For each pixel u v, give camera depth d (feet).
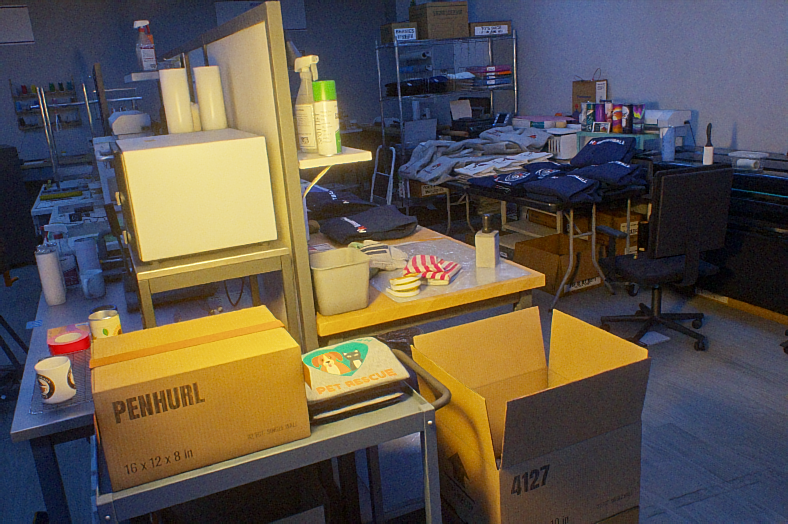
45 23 24.222
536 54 20.058
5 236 20.902
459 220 20.935
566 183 12.840
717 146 14.791
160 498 4.341
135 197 5.437
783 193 11.210
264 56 5.895
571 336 6.830
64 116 25.115
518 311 7.069
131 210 5.457
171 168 5.498
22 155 24.848
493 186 14.431
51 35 24.377
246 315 5.394
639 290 15.041
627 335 12.713
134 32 25.430
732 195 12.230
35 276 20.209
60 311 8.194
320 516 5.155
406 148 19.513
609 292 15.064
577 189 12.670
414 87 19.565
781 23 12.964
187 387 4.446
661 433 9.391
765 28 13.281
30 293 18.494
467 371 6.840
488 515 5.767
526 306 7.205
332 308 6.335
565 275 14.181
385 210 9.532
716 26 14.284
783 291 11.678
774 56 13.212
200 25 26.298
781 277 11.649
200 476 4.418
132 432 4.365
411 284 6.673
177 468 4.541
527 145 16.664
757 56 13.543
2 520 8.605
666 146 13.487
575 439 5.728
